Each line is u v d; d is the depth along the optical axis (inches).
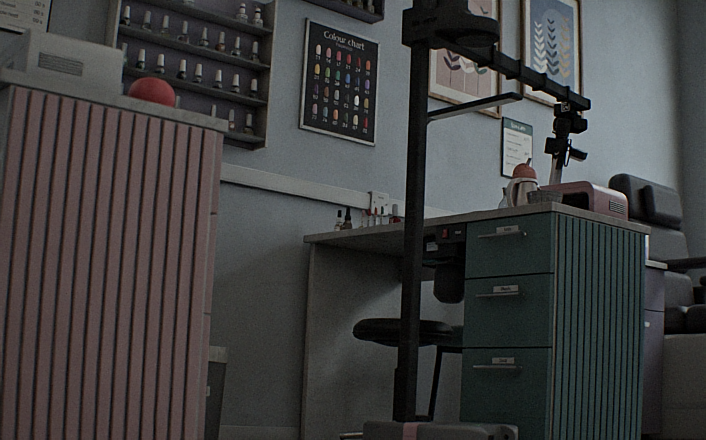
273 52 134.85
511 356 106.20
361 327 124.61
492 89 167.65
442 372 153.95
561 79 180.86
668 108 206.10
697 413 160.17
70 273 68.72
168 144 75.04
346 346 139.17
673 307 169.23
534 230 106.40
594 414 106.45
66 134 69.52
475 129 164.37
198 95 129.50
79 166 69.98
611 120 191.00
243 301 131.34
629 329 112.01
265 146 132.50
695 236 202.81
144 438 71.13
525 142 172.15
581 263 106.99
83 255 69.53
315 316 136.15
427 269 142.67
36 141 67.92
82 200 69.95
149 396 71.81
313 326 135.75
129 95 78.96
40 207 67.69
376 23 152.09
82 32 119.40
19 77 67.53
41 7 115.62
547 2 180.75
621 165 191.68
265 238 134.67
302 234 138.84
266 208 135.27
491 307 109.52
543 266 104.70
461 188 160.72
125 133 72.69
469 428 91.77
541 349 103.18
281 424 133.25
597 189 112.79
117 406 70.00
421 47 101.03
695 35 209.12
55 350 67.35
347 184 145.07
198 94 129.52
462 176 161.16
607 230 110.82
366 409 140.40
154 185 73.92
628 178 181.87
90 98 71.13
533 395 103.01
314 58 142.70
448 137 159.93
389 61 153.06
